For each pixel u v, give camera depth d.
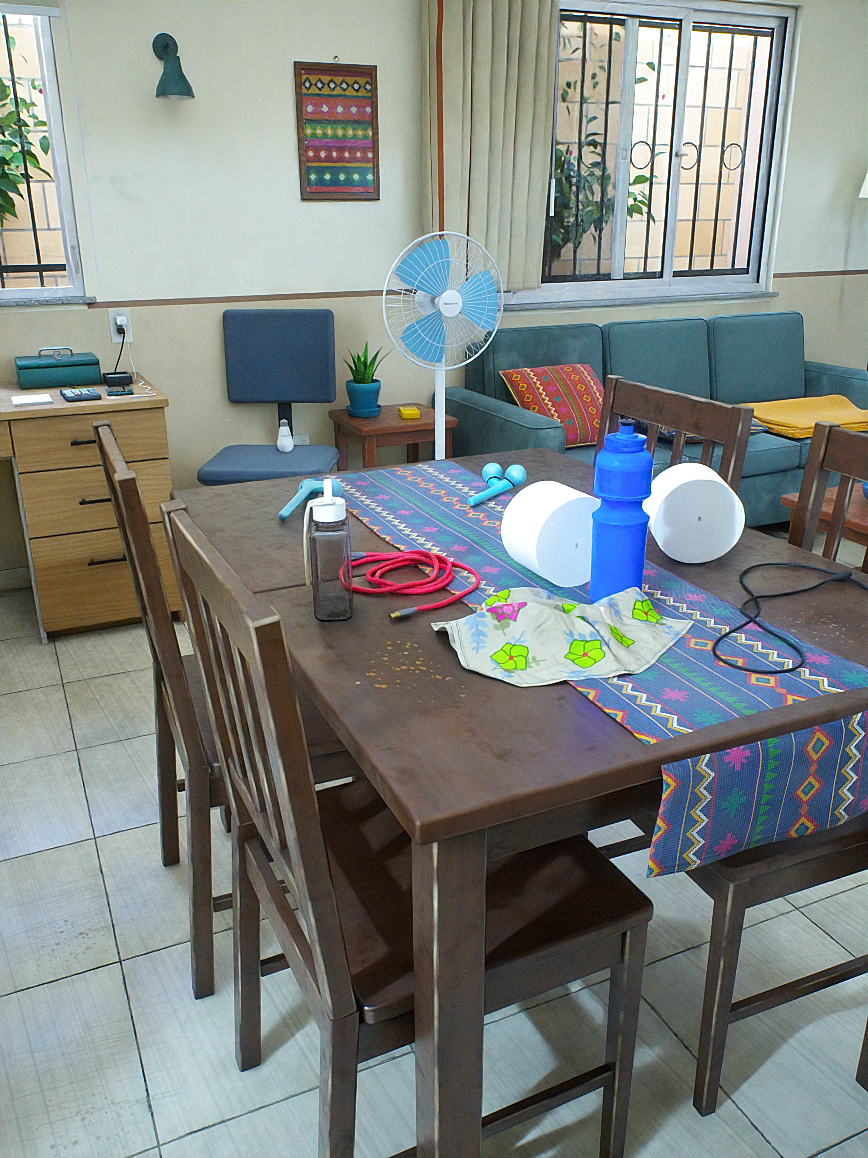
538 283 3.805
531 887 1.212
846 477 1.549
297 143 3.353
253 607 0.871
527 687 1.077
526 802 0.884
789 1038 1.544
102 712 2.582
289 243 3.451
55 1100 1.448
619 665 1.100
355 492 1.831
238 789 1.275
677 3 3.807
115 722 2.530
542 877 1.230
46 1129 1.402
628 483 1.211
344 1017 1.022
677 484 1.412
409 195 3.574
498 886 1.215
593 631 1.153
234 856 1.374
